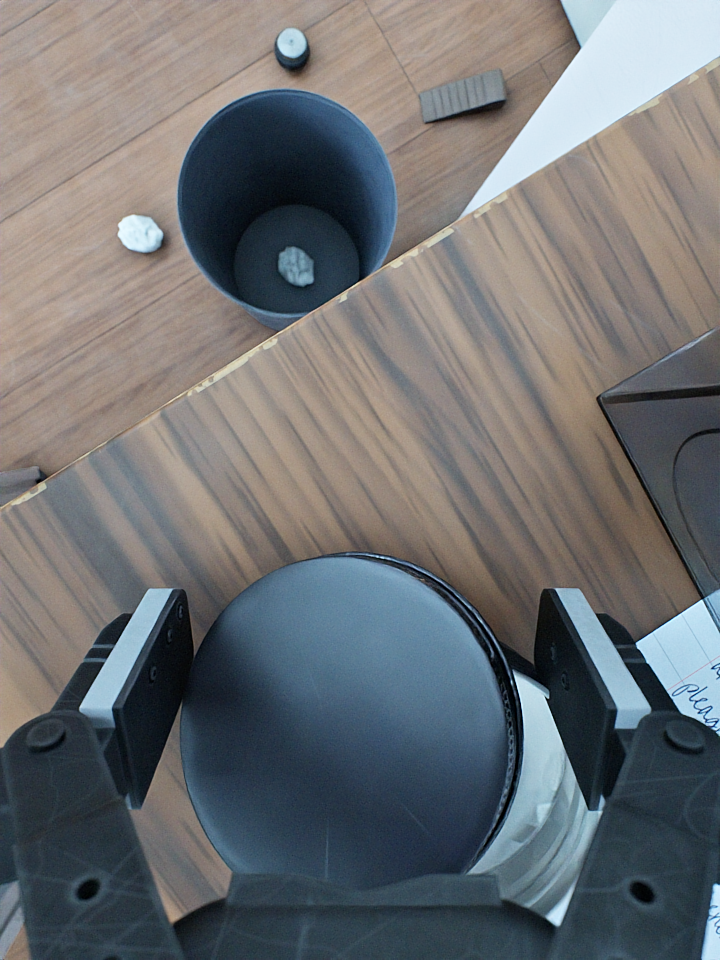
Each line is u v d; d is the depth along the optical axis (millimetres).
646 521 147
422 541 144
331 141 656
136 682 103
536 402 142
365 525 143
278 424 139
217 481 140
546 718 148
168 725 119
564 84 400
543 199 138
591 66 369
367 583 122
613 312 141
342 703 118
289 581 127
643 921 60
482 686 112
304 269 826
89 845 68
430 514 143
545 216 138
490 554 145
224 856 118
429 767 111
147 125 831
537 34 851
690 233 141
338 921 66
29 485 826
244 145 658
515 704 121
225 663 127
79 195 835
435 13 840
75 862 66
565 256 139
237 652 126
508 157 515
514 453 143
